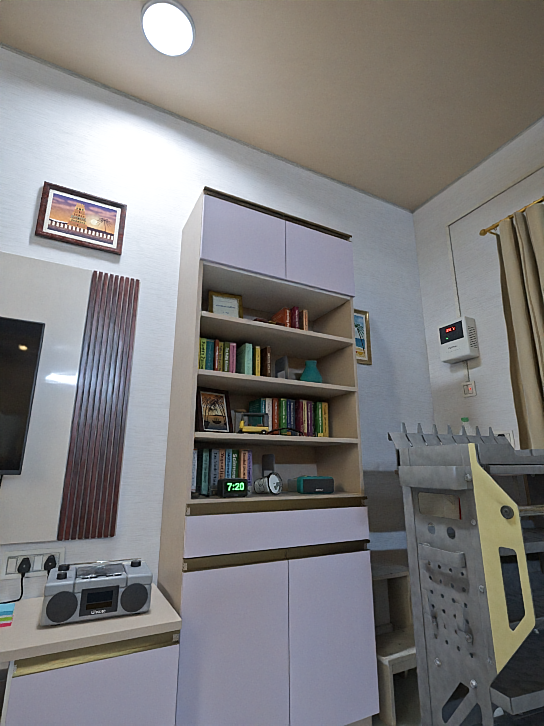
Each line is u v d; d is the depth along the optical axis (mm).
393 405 2343
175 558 1342
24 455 1412
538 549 1137
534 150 2112
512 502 1022
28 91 1748
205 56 1788
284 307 1910
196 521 1301
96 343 1609
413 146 2287
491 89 1941
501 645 1014
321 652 1397
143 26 1650
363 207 2632
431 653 1232
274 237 1735
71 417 1510
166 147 2017
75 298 1617
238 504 1379
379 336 2422
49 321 1551
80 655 1044
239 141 2250
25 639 1016
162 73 1866
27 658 977
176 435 1536
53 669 996
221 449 1591
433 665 1220
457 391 2355
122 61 1811
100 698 1027
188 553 1266
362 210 2620
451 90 1947
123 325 1677
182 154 2053
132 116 1966
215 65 1828
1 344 1396
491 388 2166
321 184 2493
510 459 1178
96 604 1139
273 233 1738
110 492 1508
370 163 2416
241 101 2008
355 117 2098
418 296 2686
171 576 1359
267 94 1970
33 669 991
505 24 1656
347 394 1822
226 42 1729
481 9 1602
